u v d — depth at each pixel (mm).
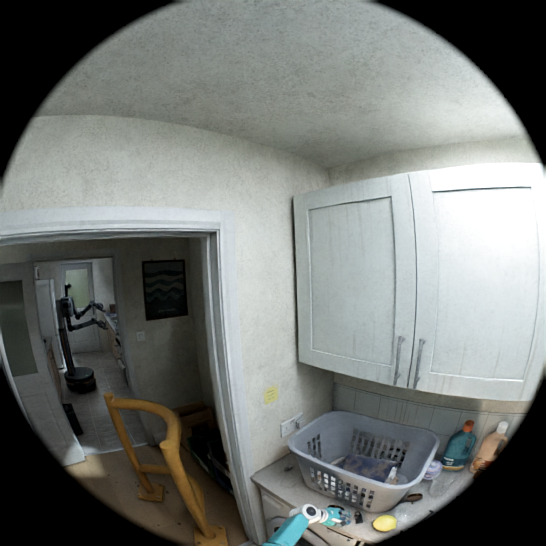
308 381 1208
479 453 620
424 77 446
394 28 293
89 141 545
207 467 1777
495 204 514
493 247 535
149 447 2070
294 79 550
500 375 500
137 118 642
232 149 902
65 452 1334
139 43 313
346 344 936
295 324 1136
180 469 936
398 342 733
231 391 898
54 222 492
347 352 933
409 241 735
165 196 741
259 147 989
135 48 325
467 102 488
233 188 913
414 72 437
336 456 1050
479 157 728
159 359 2297
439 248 670
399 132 818
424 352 705
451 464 694
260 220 1000
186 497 932
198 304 2451
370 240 846
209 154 838
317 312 1031
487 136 647
